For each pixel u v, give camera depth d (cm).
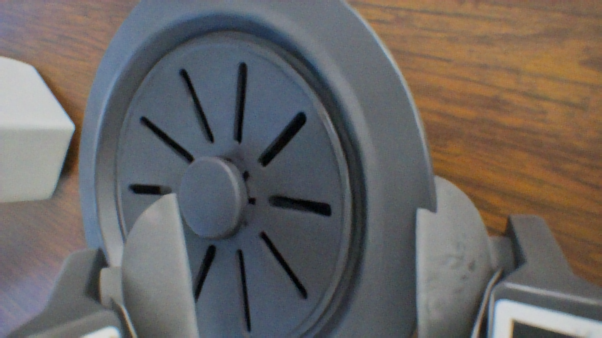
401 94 8.9
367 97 9.2
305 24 9.9
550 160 12.0
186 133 13.0
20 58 26.7
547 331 6.5
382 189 9.1
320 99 10.1
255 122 11.5
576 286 6.6
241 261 14.5
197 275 13.0
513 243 9.0
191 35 12.3
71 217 24.7
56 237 25.7
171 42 12.6
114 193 14.6
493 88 12.6
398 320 9.2
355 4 14.8
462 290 8.4
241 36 11.4
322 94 10.2
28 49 26.2
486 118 12.8
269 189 11.6
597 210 11.5
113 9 21.7
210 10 11.3
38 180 23.2
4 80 23.1
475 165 13.0
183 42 12.5
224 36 11.5
